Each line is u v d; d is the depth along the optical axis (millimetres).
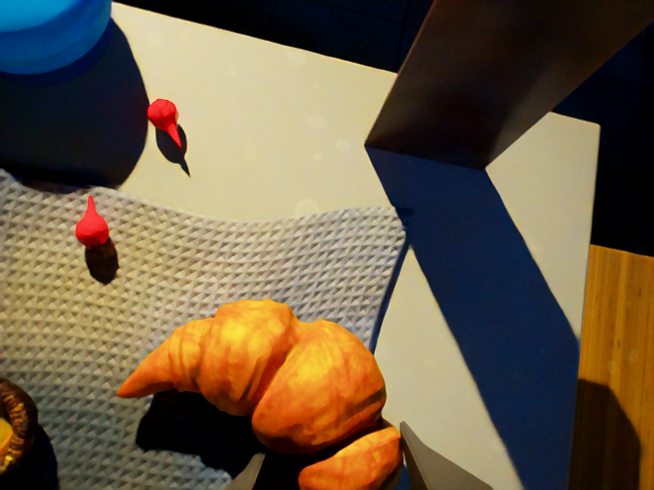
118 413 285
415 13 1387
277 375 256
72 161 309
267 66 334
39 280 292
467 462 305
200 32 333
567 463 312
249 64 333
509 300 326
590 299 504
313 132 330
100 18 293
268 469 265
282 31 1331
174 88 324
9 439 262
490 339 320
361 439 255
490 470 305
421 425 305
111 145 313
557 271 333
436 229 328
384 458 253
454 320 319
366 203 326
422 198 331
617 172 1373
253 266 308
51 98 314
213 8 1319
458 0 203
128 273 299
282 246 311
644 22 198
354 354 259
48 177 300
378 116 295
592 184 347
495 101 263
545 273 332
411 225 327
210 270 304
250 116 327
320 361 254
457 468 224
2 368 282
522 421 313
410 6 1389
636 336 503
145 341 293
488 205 335
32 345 286
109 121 316
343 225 318
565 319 328
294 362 255
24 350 285
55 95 314
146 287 298
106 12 298
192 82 326
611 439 482
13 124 308
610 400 488
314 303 308
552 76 237
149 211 304
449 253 326
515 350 320
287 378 250
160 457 283
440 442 305
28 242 295
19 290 290
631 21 199
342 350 257
